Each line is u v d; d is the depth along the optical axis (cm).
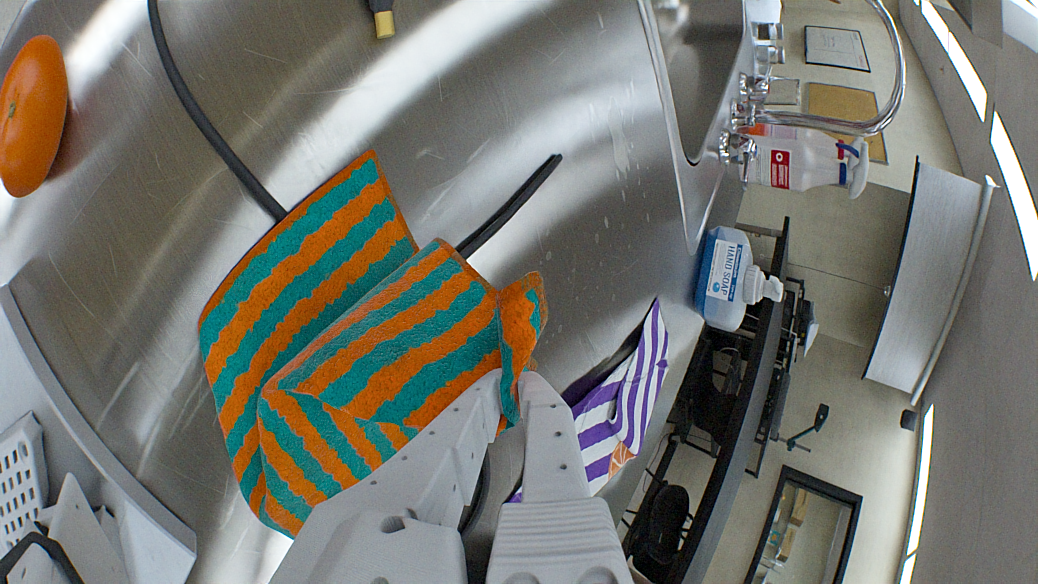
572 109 27.6
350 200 16.5
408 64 17.9
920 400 192.1
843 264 245.5
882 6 30.6
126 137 8.2
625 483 46.9
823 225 245.1
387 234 18.1
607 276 34.6
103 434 8.0
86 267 7.3
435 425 9.3
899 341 190.7
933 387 166.4
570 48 26.5
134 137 8.6
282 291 14.6
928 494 127.5
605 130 31.1
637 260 38.5
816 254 265.3
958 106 119.6
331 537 5.5
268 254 13.8
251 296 13.6
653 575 200.1
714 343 336.4
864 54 264.2
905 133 184.4
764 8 86.1
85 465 6.1
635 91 33.9
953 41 105.4
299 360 13.3
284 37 13.1
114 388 8.7
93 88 6.2
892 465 188.2
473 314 14.7
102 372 8.1
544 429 8.7
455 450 8.5
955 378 123.8
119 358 9.0
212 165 11.8
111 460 8.0
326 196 15.4
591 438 36.0
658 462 327.3
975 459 70.3
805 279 289.0
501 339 10.7
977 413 79.9
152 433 10.4
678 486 198.1
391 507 6.6
